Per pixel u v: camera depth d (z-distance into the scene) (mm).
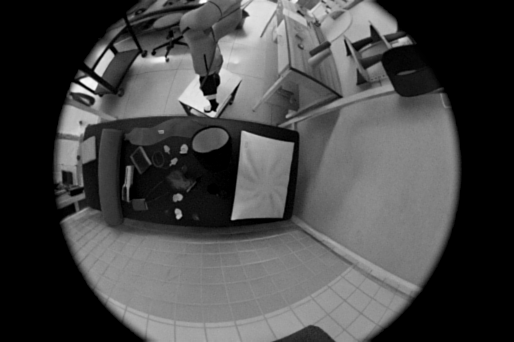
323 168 912
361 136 579
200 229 834
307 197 1076
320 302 259
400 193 326
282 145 689
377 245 386
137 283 192
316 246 690
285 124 1216
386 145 417
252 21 1065
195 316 179
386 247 324
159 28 351
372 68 366
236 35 1045
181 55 870
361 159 589
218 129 485
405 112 262
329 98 754
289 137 790
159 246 507
